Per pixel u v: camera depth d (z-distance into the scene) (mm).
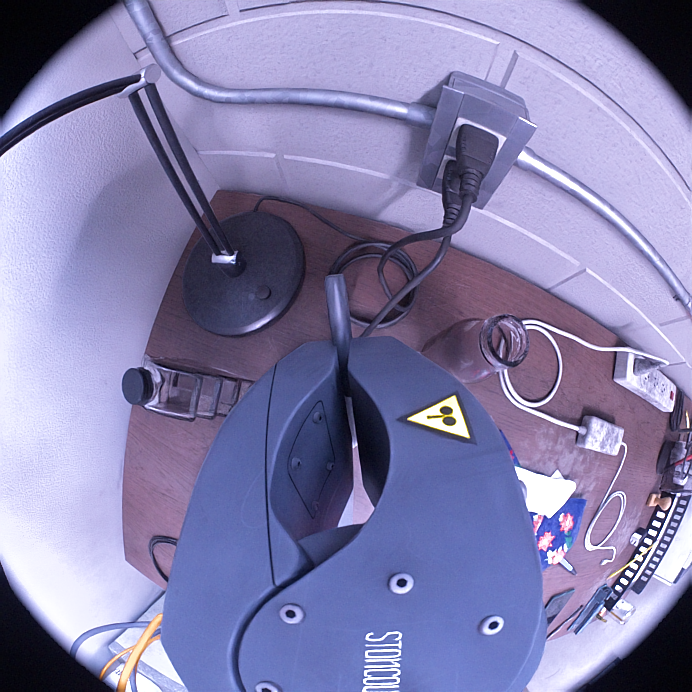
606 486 285
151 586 392
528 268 332
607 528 270
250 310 313
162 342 332
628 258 189
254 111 209
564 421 304
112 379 293
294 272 318
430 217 324
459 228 131
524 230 268
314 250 340
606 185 134
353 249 322
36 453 145
